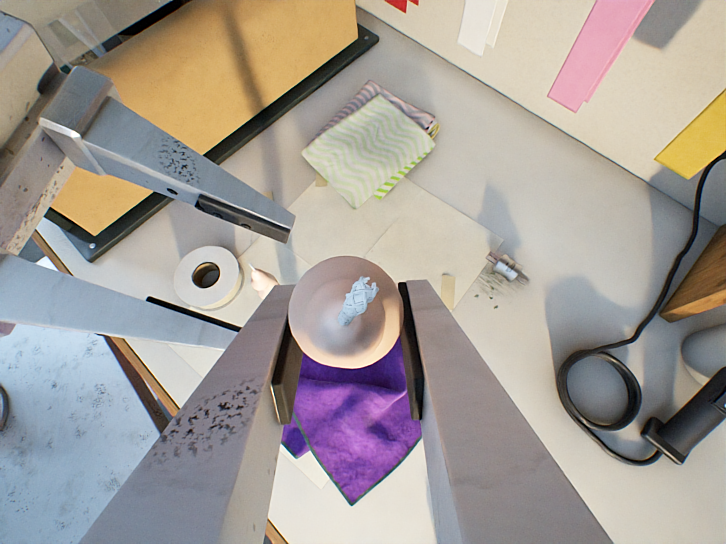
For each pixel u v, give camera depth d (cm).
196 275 54.6
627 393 48.8
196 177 12.6
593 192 60.1
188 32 52.0
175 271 54.1
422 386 7.0
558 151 63.3
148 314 11.3
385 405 47.1
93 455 57.5
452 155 63.6
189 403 6.2
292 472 46.4
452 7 63.6
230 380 6.6
